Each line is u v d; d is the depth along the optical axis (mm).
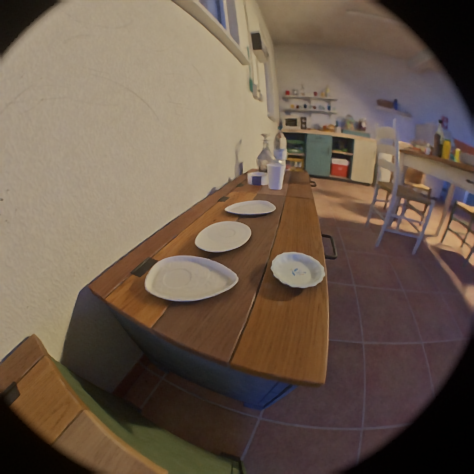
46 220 227
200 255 383
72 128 237
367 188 2450
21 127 145
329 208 1714
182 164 593
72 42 149
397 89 1710
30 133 164
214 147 791
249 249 390
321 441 211
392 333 458
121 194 387
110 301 266
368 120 2388
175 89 471
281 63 2573
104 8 150
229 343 201
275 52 2479
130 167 397
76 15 115
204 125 677
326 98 2484
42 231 221
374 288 712
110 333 374
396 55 1269
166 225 566
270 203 600
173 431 297
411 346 359
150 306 261
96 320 337
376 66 1701
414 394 191
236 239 418
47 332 214
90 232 322
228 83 814
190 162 636
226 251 390
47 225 230
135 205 435
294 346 185
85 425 80
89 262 324
